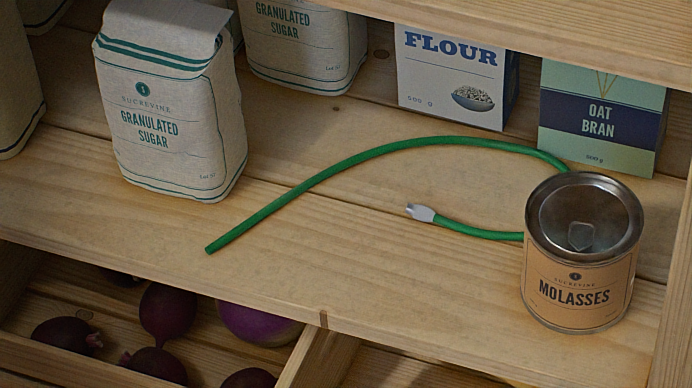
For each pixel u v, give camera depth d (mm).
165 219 1166
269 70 1250
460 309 1118
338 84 1245
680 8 837
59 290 1576
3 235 1170
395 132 1232
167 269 1136
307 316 1123
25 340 1366
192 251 1147
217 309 1493
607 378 1082
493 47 1163
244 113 1242
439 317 1113
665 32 824
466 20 834
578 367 1088
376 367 1536
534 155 1214
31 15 1274
